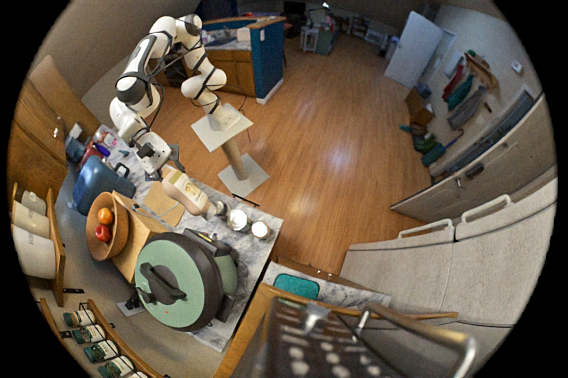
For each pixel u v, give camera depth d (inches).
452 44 40.60
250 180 67.46
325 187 67.30
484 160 18.13
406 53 89.69
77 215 15.16
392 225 59.61
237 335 7.13
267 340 3.33
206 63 23.04
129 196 24.86
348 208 63.28
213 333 16.06
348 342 3.76
